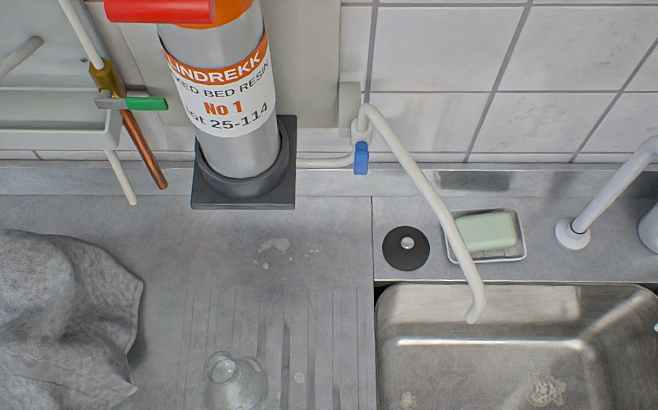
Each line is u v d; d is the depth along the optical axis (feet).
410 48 2.351
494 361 3.844
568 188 3.301
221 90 1.890
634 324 3.442
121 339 2.835
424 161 3.128
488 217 3.208
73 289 2.606
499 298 3.388
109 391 2.620
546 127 2.854
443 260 3.239
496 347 3.875
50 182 3.205
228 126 2.068
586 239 3.273
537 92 2.620
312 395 2.964
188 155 3.059
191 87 1.902
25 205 3.311
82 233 3.256
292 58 2.334
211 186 2.506
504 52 2.379
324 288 3.167
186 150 3.018
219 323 3.087
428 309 3.553
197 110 2.018
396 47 2.345
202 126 2.105
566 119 2.797
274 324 3.090
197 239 3.256
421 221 3.322
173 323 3.083
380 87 2.567
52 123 2.474
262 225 3.294
